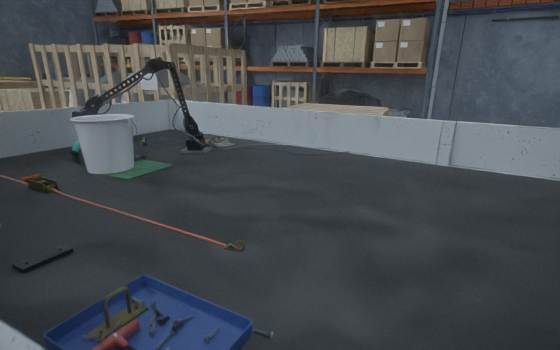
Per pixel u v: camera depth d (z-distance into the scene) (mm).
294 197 1424
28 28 11094
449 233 1134
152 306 754
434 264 950
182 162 1921
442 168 1893
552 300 818
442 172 1818
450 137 1885
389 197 1444
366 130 2134
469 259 980
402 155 2065
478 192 1526
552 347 682
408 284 859
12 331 357
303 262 945
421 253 1006
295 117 2354
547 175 1747
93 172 1675
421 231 1143
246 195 1437
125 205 1314
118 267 910
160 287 798
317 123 2284
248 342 669
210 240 1044
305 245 1037
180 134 2723
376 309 767
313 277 878
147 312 740
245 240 1060
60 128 2160
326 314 748
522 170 1791
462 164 1918
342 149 2243
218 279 863
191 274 883
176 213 1249
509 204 1395
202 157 2036
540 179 1728
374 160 2037
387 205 1358
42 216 1211
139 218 1190
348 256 980
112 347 639
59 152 2088
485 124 1818
